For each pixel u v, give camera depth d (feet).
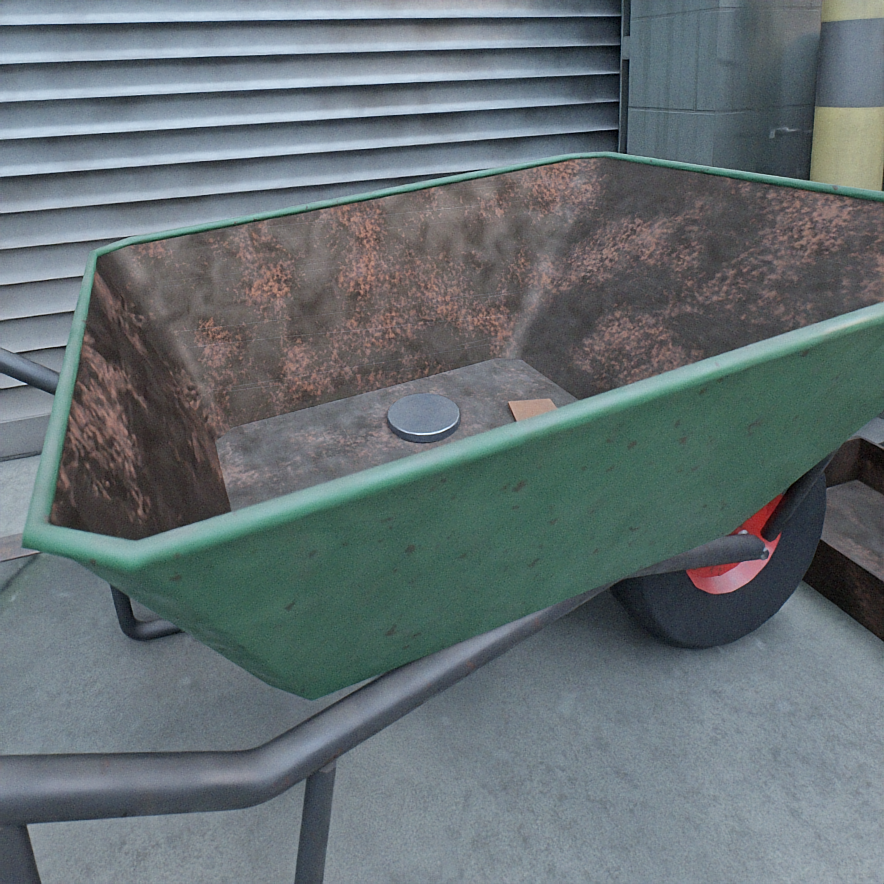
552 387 2.695
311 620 1.240
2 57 3.993
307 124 4.632
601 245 2.991
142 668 2.705
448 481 1.116
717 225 2.544
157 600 1.121
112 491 1.358
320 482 2.245
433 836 2.073
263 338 2.794
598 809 2.129
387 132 4.832
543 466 1.209
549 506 1.322
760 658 2.639
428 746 2.346
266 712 2.495
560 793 2.180
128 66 4.225
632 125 5.167
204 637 1.270
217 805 1.294
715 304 2.348
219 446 2.529
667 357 2.376
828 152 4.003
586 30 5.247
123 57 4.191
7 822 1.105
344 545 1.118
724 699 2.477
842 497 3.556
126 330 2.356
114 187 4.298
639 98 5.071
